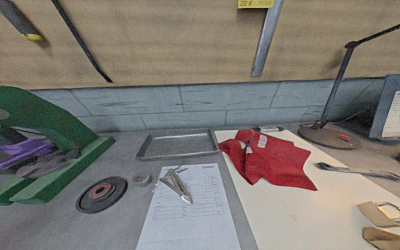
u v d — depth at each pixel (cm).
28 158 33.0
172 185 24.9
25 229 20.2
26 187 24.0
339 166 30.9
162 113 49.6
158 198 24.5
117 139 47.7
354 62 38.4
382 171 27.0
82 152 34.5
